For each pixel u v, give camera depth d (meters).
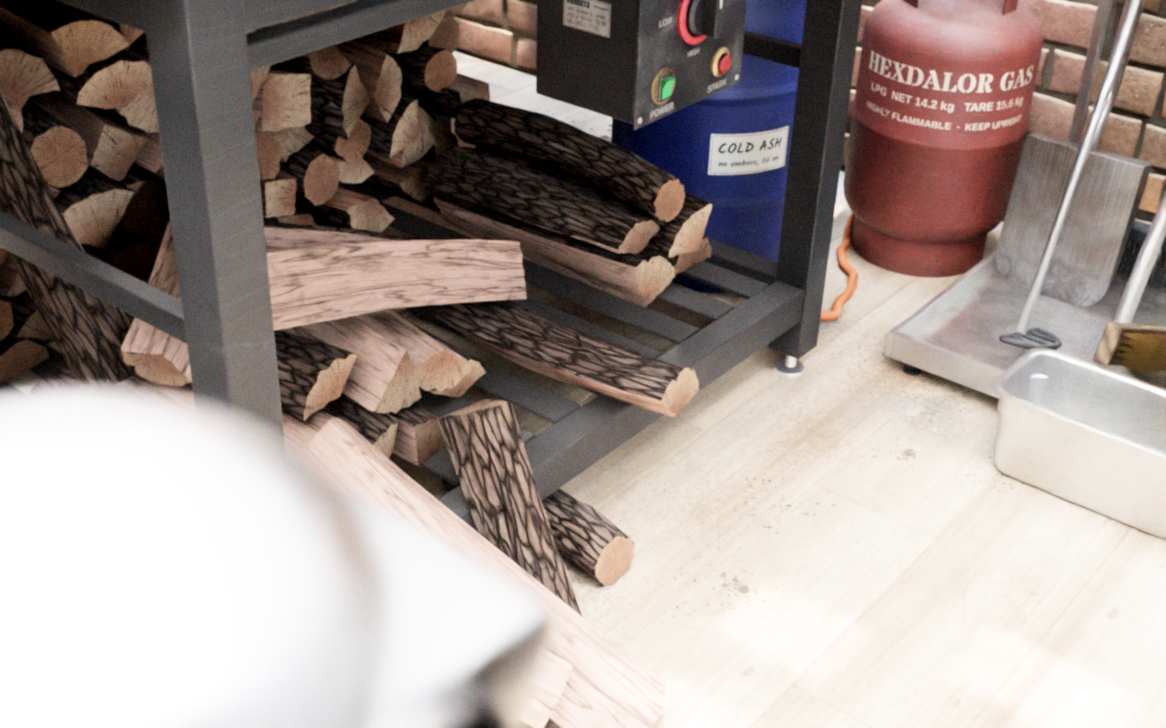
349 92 2.249
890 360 2.450
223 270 1.303
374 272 1.825
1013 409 2.093
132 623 0.164
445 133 2.558
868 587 1.934
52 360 2.040
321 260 1.755
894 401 2.338
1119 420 2.155
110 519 0.174
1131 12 2.233
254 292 1.343
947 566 1.977
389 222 2.416
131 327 1.746
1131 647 1.846
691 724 1.709
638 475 2.141
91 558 0.168
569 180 2.321
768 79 2.423
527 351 1.977
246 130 1.266
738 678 1.778
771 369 2.414
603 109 1.748
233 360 1.352
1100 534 2.049
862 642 1.840
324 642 0.172
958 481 2.151
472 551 1.633
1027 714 1.738
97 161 1.963
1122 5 2.632
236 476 0.186
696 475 2.145
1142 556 2.008
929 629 1.865
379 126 2.366
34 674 0.156
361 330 1.815
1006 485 2.145
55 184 1.928
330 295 1.754
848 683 1.775
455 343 2.458
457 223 2.417
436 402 1.974
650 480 2.131
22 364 1.982
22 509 0.171
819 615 1.883
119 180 2.003
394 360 1.780
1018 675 1.796
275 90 2.131
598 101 1.748
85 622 0.162
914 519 2.067
